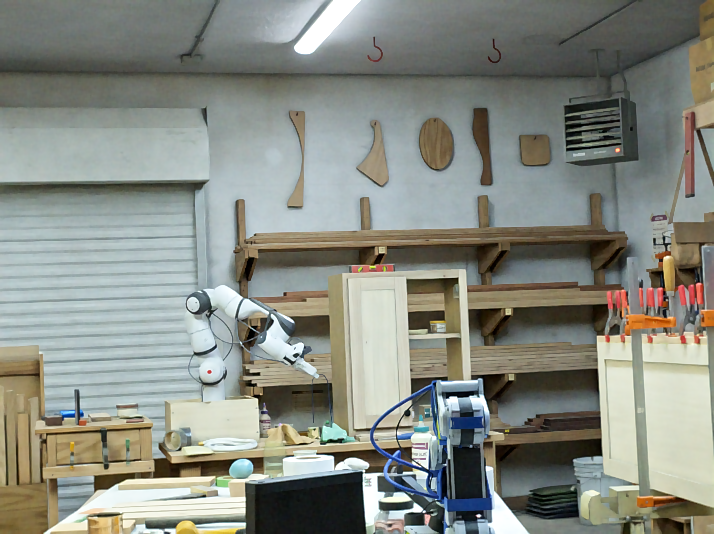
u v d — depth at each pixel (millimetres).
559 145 8030
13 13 5920
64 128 6973
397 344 5689
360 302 5656
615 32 6857
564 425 7533
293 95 7615
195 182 7273
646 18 6560
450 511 2013
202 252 7343
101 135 7021
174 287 7347
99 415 5512
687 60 7158
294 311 7149
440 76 7856
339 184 7656
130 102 7369
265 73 7567
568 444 7932
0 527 5985
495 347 7606
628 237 7950
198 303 5566
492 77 7942
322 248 7271
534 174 7977
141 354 7261
